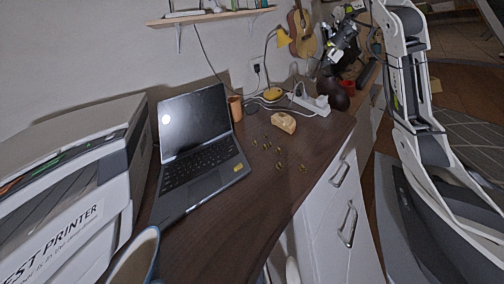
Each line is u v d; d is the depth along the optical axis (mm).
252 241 215
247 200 285
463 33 2296
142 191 310
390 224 206
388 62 254
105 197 229
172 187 322
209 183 330
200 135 492
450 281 166
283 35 824
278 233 225
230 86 809
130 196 250
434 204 178
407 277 173
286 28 1183
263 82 937
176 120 483
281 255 392
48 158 223
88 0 537
